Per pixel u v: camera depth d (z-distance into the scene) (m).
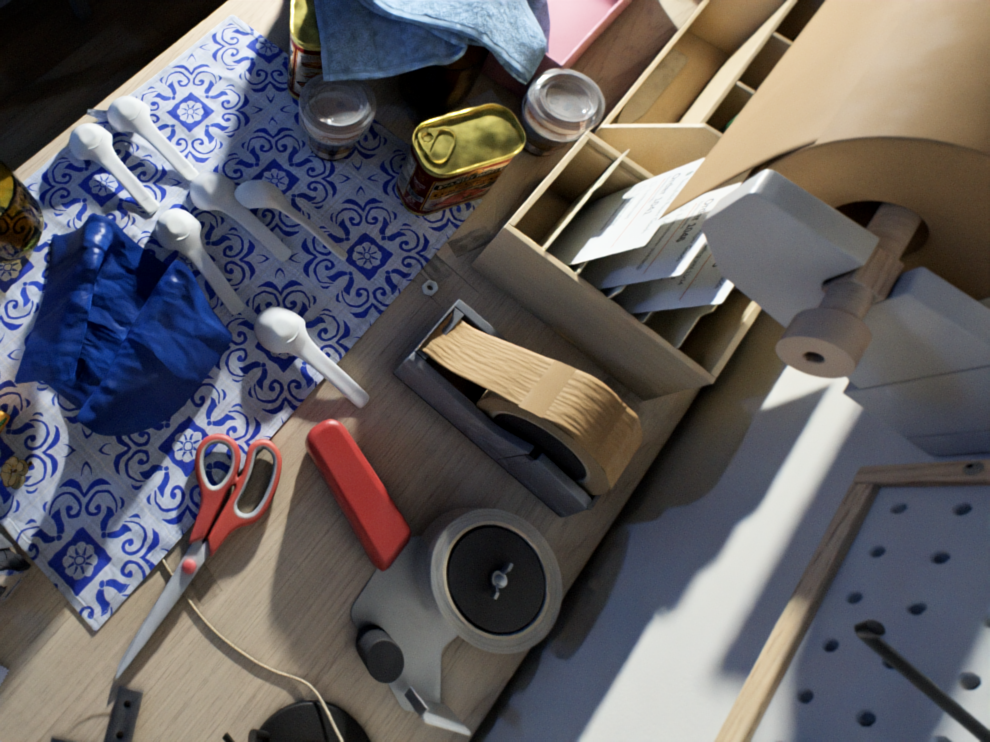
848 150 0.266
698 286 0.427
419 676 0.441
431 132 0.510
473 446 0.502
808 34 0.409
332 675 0.441
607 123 0.564
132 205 0.569
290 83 0.600
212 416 0.503
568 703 0.388
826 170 0.279
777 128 0.318
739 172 0.315
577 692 0.388
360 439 0.501
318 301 0.542
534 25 0.567
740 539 0.366
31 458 0.486
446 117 0.516
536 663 0.450
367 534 0.443
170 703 0.432
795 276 0.275
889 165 0.259
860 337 0.239
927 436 0.288
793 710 0.238
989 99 0.246
